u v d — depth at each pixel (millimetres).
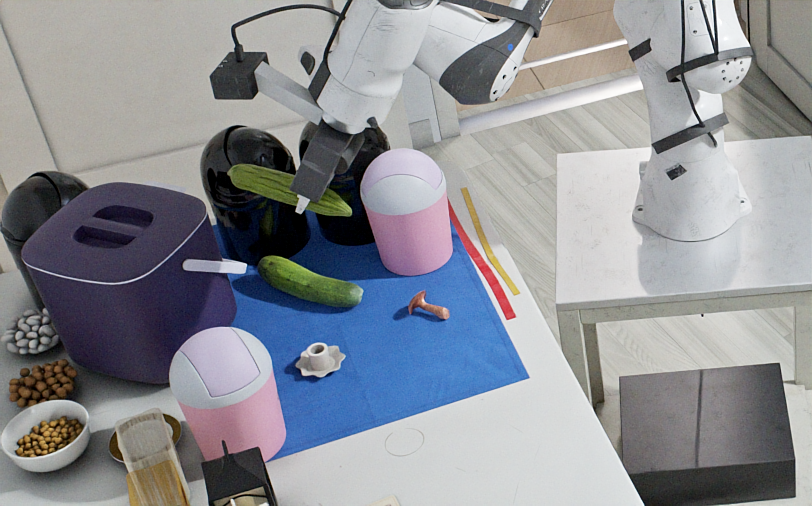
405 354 2072
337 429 1960
